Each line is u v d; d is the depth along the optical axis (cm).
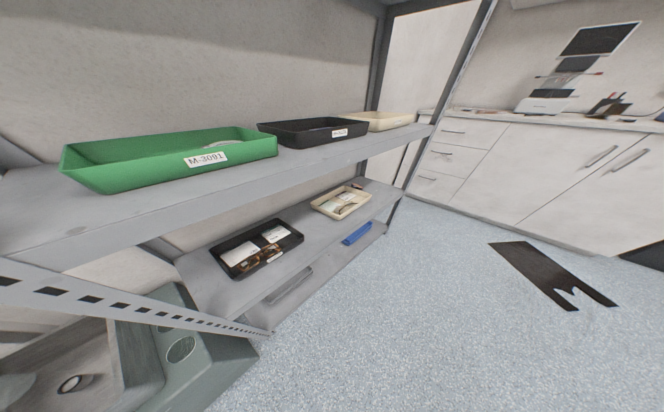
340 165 36.6
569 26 94.9
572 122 78.7
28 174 24.9
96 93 28.7
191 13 30.7
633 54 89.0
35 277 14.6
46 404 34.4
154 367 37.7
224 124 43.7
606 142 77.1
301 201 84.1
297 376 62.6
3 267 13.1
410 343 71.2
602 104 94.7
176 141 32.9
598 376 63.5
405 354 68.2
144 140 30.0
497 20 107.9
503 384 61.5
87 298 18.1
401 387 60.6
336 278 95.4
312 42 47.0
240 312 43.1
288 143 36.9
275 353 68.0
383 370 64.2
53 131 27.9
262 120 49.6
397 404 57.3
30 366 37.3
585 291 89.9
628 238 90.7
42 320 40.9
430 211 149.7
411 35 71.4
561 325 77.3
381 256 108.4
